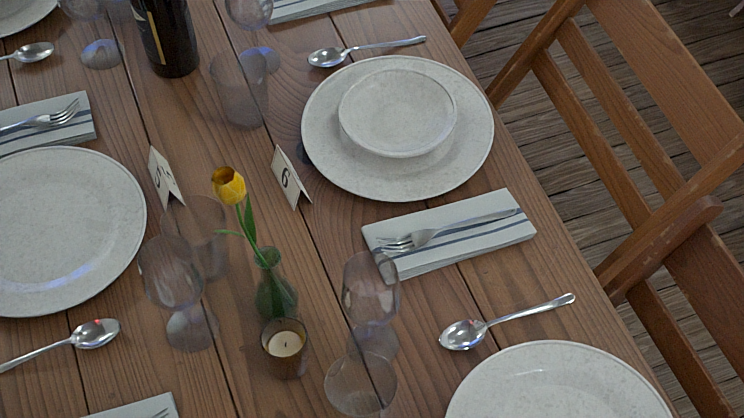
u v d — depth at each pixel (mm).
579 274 1185
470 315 1150
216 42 1405
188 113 1327
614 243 2130
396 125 1290
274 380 1099
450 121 1261
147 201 1240
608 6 1500
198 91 1350
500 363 1092
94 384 1093
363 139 1255
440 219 1215
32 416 1070
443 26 1430
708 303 1203
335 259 1193
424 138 1270
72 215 1213
